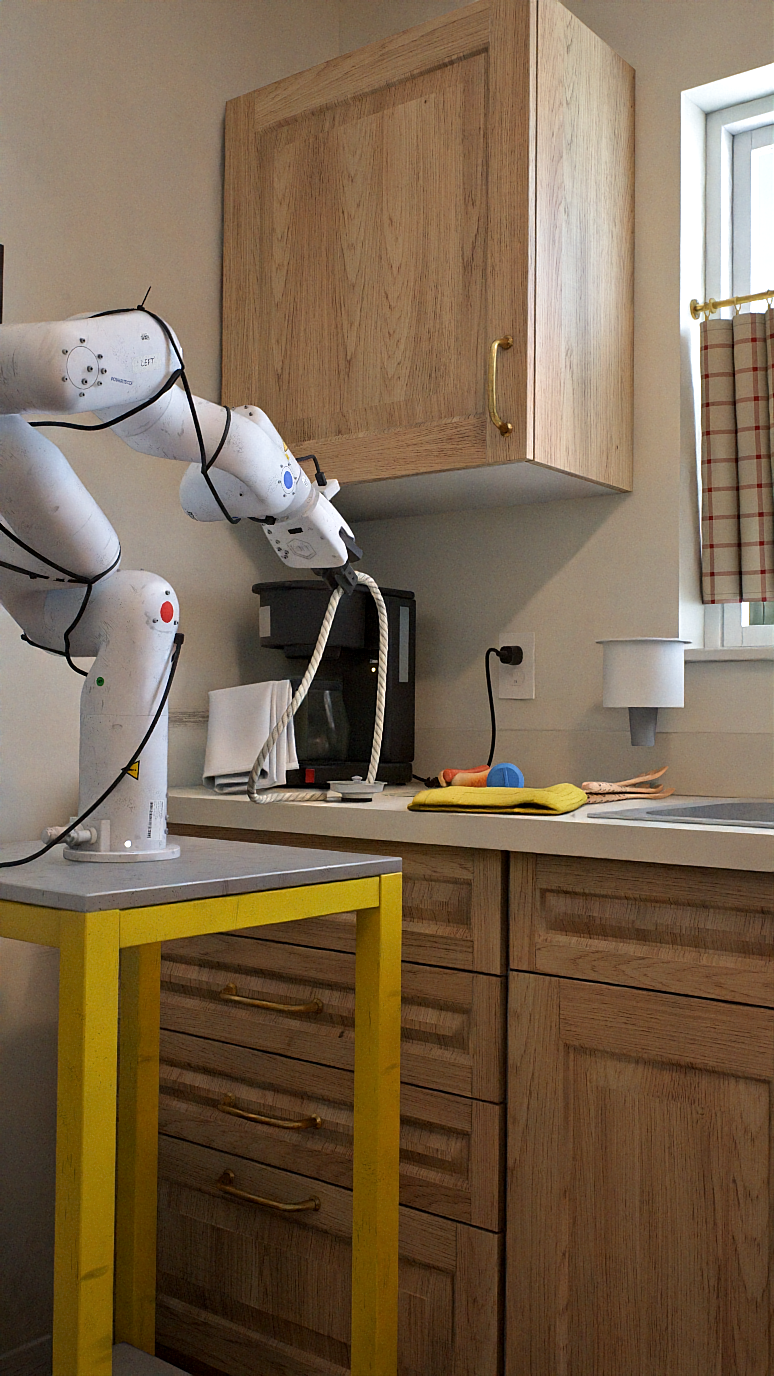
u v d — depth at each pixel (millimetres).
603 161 2038
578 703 2164
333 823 1679
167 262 2168
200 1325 1854
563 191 1938
